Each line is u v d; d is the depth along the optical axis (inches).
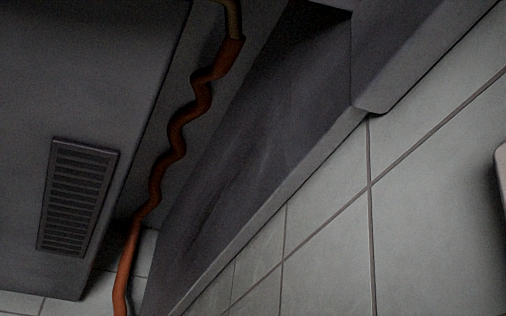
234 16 17.87
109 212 21.96
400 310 8.64
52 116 17.09
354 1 12.52
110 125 17.16
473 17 8.95
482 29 9.01
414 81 10.22
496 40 8.56
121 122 16.98
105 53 14.61
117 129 17.30
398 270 9.02
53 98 16.37
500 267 6.95
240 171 19.24
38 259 26.61
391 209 9.82
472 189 7.91
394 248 9.33
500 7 8.76
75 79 15.58
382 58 10.19
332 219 12.05
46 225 22.93
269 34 21.82
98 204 21.03
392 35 10.11
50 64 15.18
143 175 31.26
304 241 13.18
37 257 26.42
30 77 15.71
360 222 10.77
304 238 13.24
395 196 9.83
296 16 18.56
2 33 14.43
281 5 20.65
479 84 8.58
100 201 20.82
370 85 10.43
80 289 29.52
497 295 6.85
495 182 7.51
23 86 16.07
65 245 24.40
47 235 23.77
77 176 19.48
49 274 28.09
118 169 19.22
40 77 15.67
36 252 25.93
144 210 32.16
